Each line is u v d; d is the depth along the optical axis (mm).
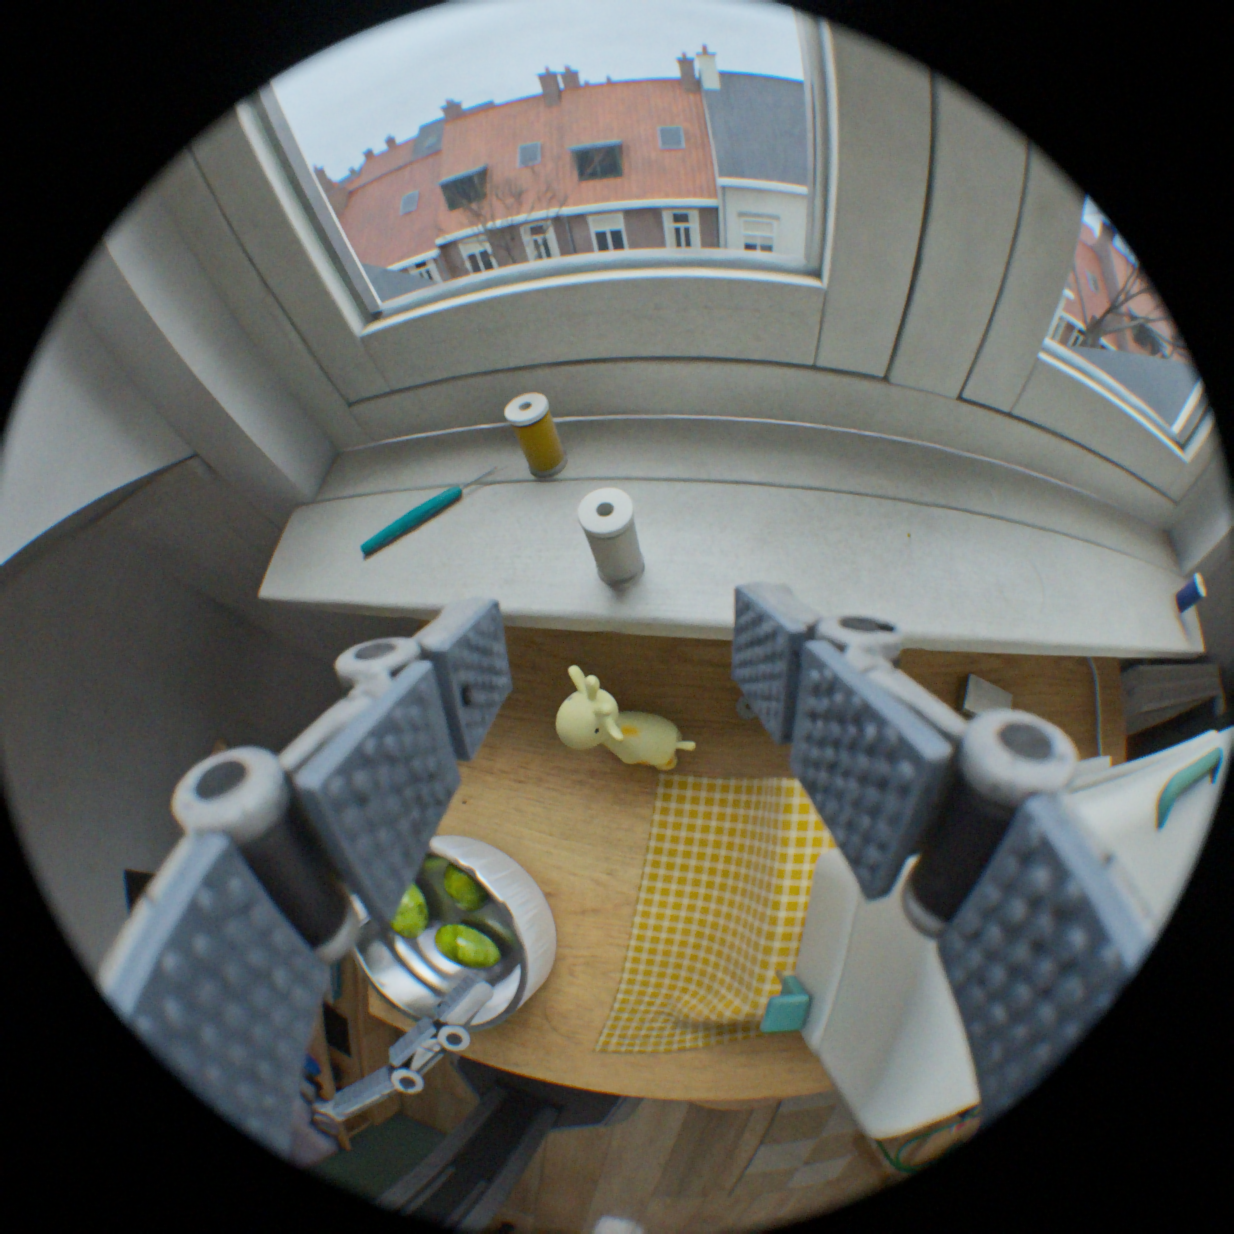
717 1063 231
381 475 326
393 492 316
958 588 215
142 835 419
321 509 327
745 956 241
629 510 202
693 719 371
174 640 602
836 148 92
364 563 290
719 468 273
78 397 92
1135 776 75
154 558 527
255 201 100
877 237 133
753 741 355
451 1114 619
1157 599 160
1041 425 192
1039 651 198
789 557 241
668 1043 249
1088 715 274
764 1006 201
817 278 181
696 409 288
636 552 229
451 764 70
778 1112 538
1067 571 200
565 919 315
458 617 87
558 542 268
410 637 708
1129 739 691
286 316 201
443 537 285
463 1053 256
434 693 67
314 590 290
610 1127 593
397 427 328
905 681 51
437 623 86
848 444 268
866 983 91
